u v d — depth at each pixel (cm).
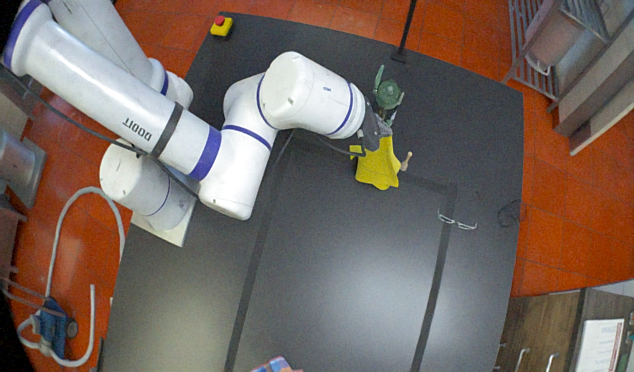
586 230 182.8
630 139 207.9
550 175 194.6
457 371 83.7
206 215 96.7
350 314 89.3
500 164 103.6
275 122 53.9
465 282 92.1
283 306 89.5
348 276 92.5
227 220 96.4
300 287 91.3
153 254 92.2
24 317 147.2
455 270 93.2
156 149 44.1
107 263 170.4
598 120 162.7
